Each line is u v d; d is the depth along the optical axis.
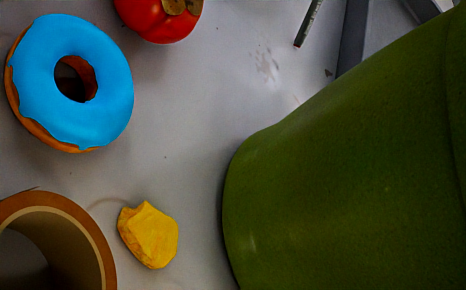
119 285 0.508
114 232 0.517
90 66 0.508
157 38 0.563
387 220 0.461
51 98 0.463
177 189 0.576
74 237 0.442
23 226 0.447
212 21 0.666
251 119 0.673
